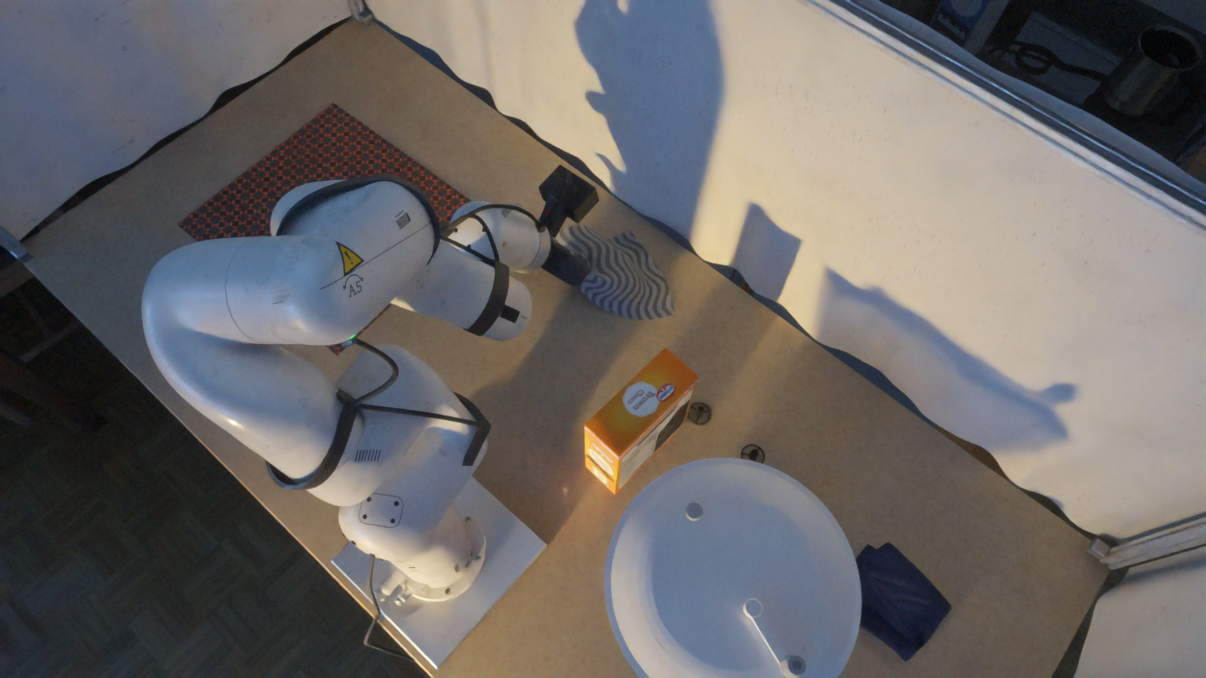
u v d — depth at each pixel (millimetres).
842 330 1188
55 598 1806
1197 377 812
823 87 885
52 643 1765
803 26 848
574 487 1131
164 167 1356
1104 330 855
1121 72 1220
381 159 1376
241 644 1773
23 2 1089
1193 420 863
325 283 574
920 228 934
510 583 1056
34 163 1242
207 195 1333
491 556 1071
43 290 2147
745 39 909
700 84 1024
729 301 1273
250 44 1395
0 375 1658
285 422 638
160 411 2006
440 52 1470
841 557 932
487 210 920
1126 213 743
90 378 2040
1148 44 1228
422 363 761
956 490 1146
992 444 1155
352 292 596
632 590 904
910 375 1168
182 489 1921
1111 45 1348
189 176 1349
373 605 1054
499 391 1193
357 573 1057
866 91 849
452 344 1225
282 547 1867
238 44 1379
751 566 916
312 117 1413
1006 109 713
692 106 1066
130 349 1206
